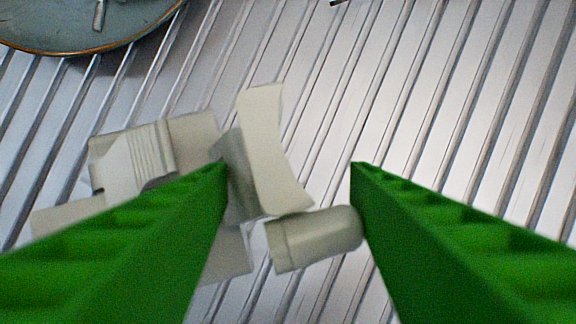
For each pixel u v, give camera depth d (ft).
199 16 1.400
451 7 1.358
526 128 1.340
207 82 1.372
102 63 1.399
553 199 1.272
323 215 0.273
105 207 0.375
